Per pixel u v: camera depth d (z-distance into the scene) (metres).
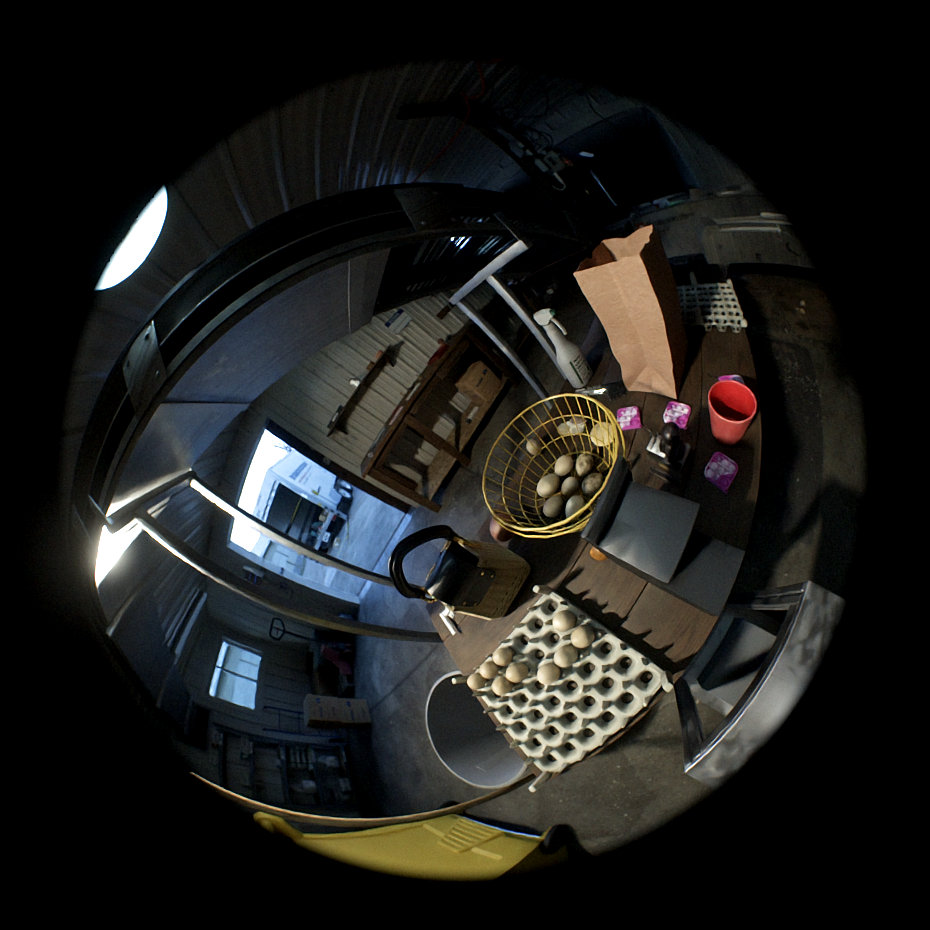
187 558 0.217
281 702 1.130
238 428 1.439
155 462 0.165
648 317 0.247
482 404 2.399
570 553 0.411
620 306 0.285
